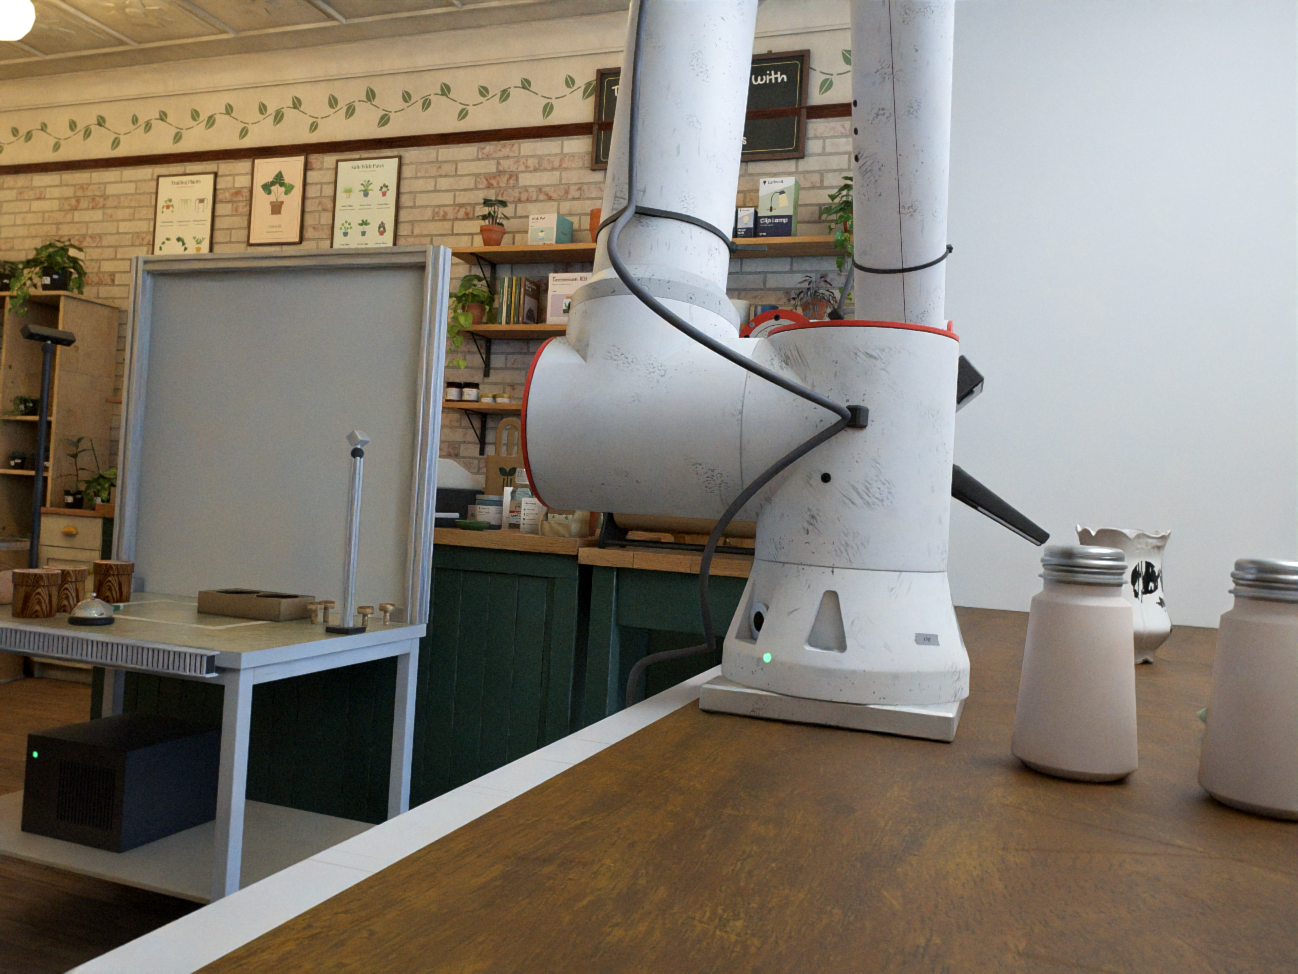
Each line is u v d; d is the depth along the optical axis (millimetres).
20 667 4897
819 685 564
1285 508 1305
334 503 2526
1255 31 1335
